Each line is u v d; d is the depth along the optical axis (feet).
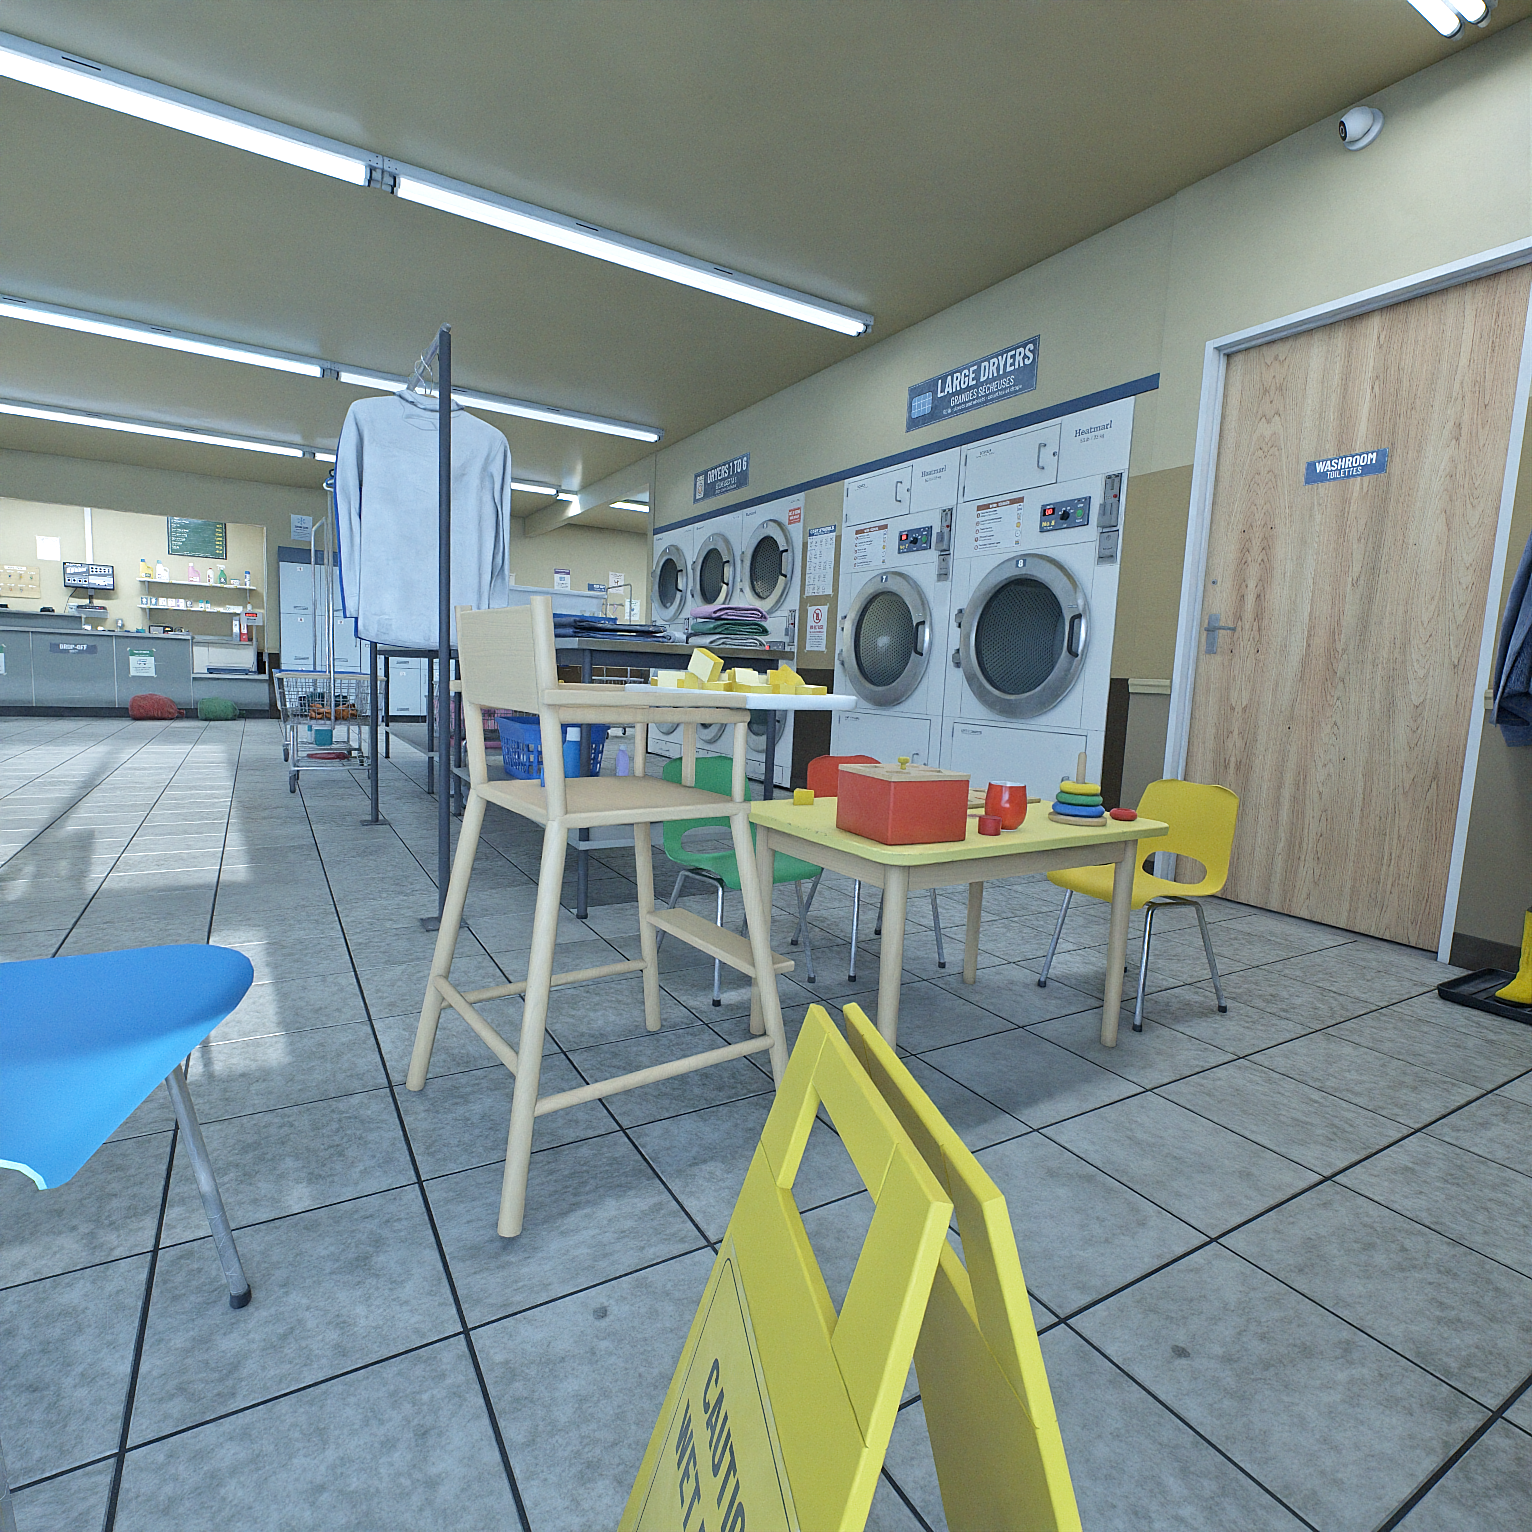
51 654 28.648
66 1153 2.007
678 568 22.773
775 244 12.223
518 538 36.024
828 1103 1.418
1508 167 7.747
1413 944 8.726
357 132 10.036
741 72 8.750
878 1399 1.026
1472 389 8.212
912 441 14.870
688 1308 3.371
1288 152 9.378
